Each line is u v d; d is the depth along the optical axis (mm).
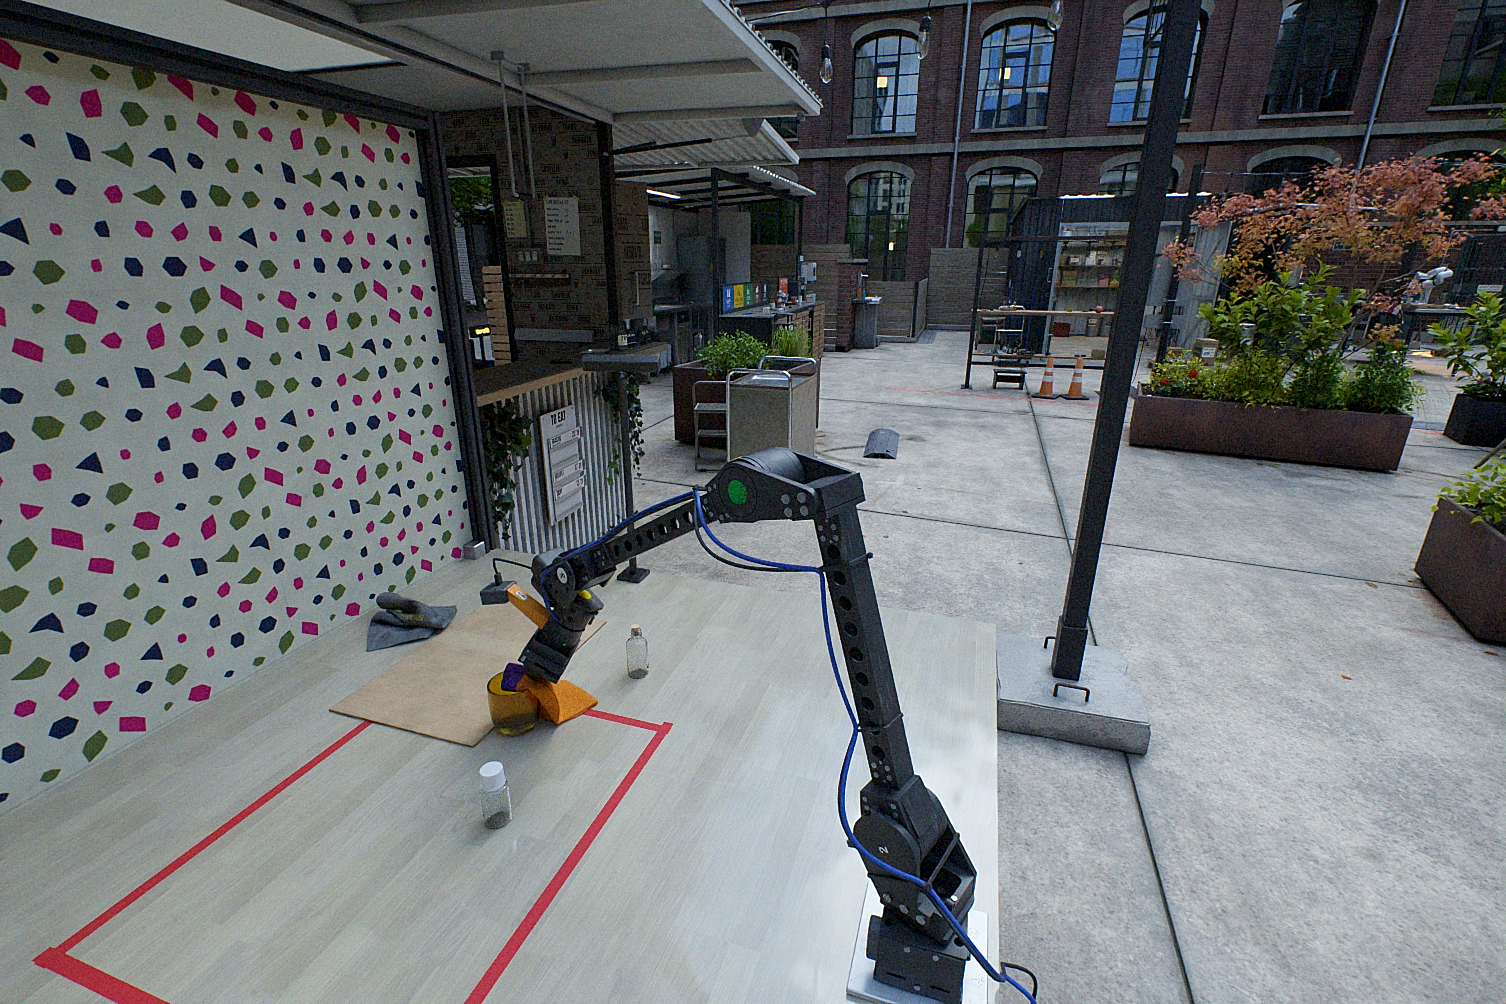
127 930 791
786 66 2650
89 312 982
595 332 3980
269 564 1279
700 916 808
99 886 847
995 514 4431
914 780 715
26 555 944
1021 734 2379
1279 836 1958
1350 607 3247
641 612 1504
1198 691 2616
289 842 911
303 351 1298
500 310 9575
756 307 9086
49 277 936
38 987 729
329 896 834
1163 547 3924
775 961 756
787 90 2771
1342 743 2335
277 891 840
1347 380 5655
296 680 1261
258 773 1033
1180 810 2051
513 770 1039
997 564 3705
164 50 1005
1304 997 1531
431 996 720
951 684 1250
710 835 922
